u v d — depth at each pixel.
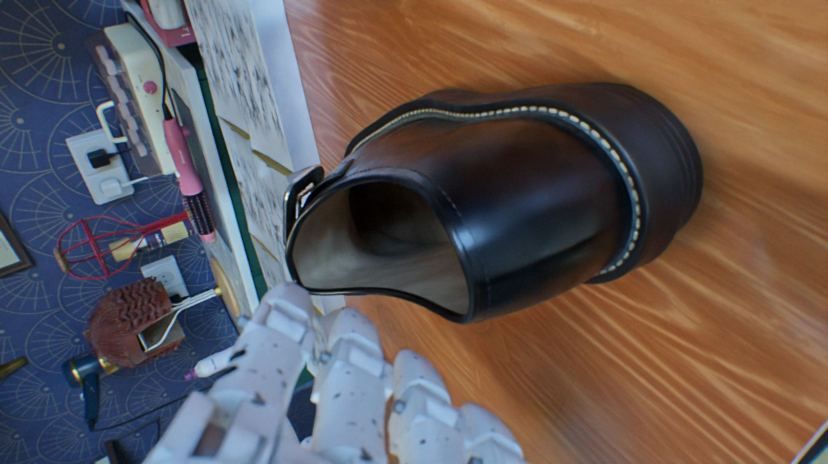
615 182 0.185
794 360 0.201
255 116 0.557
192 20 0.622
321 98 0.474
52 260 1.430
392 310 0.527
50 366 1.604
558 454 0.369
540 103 0.207
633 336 0.266
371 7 0.350
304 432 2.572
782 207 0.183
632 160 0.183
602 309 0.277
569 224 0.176
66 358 1.619
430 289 0.242
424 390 0.136
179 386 1.945
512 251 0.171
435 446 0.112
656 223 0.189
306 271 0.291
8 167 1.251
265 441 0.082
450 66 0.305
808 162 0.171
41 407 1.666
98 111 1.062
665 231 0.195
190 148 1.120
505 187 0.175
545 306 0.317
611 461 0.321
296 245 0.280
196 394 0.080
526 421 0.388
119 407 1.842
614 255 0.197
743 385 0.223
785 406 0.211
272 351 0.107
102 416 1.822
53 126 1.256
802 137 0.170
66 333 1.573
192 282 1.722
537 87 0.225
